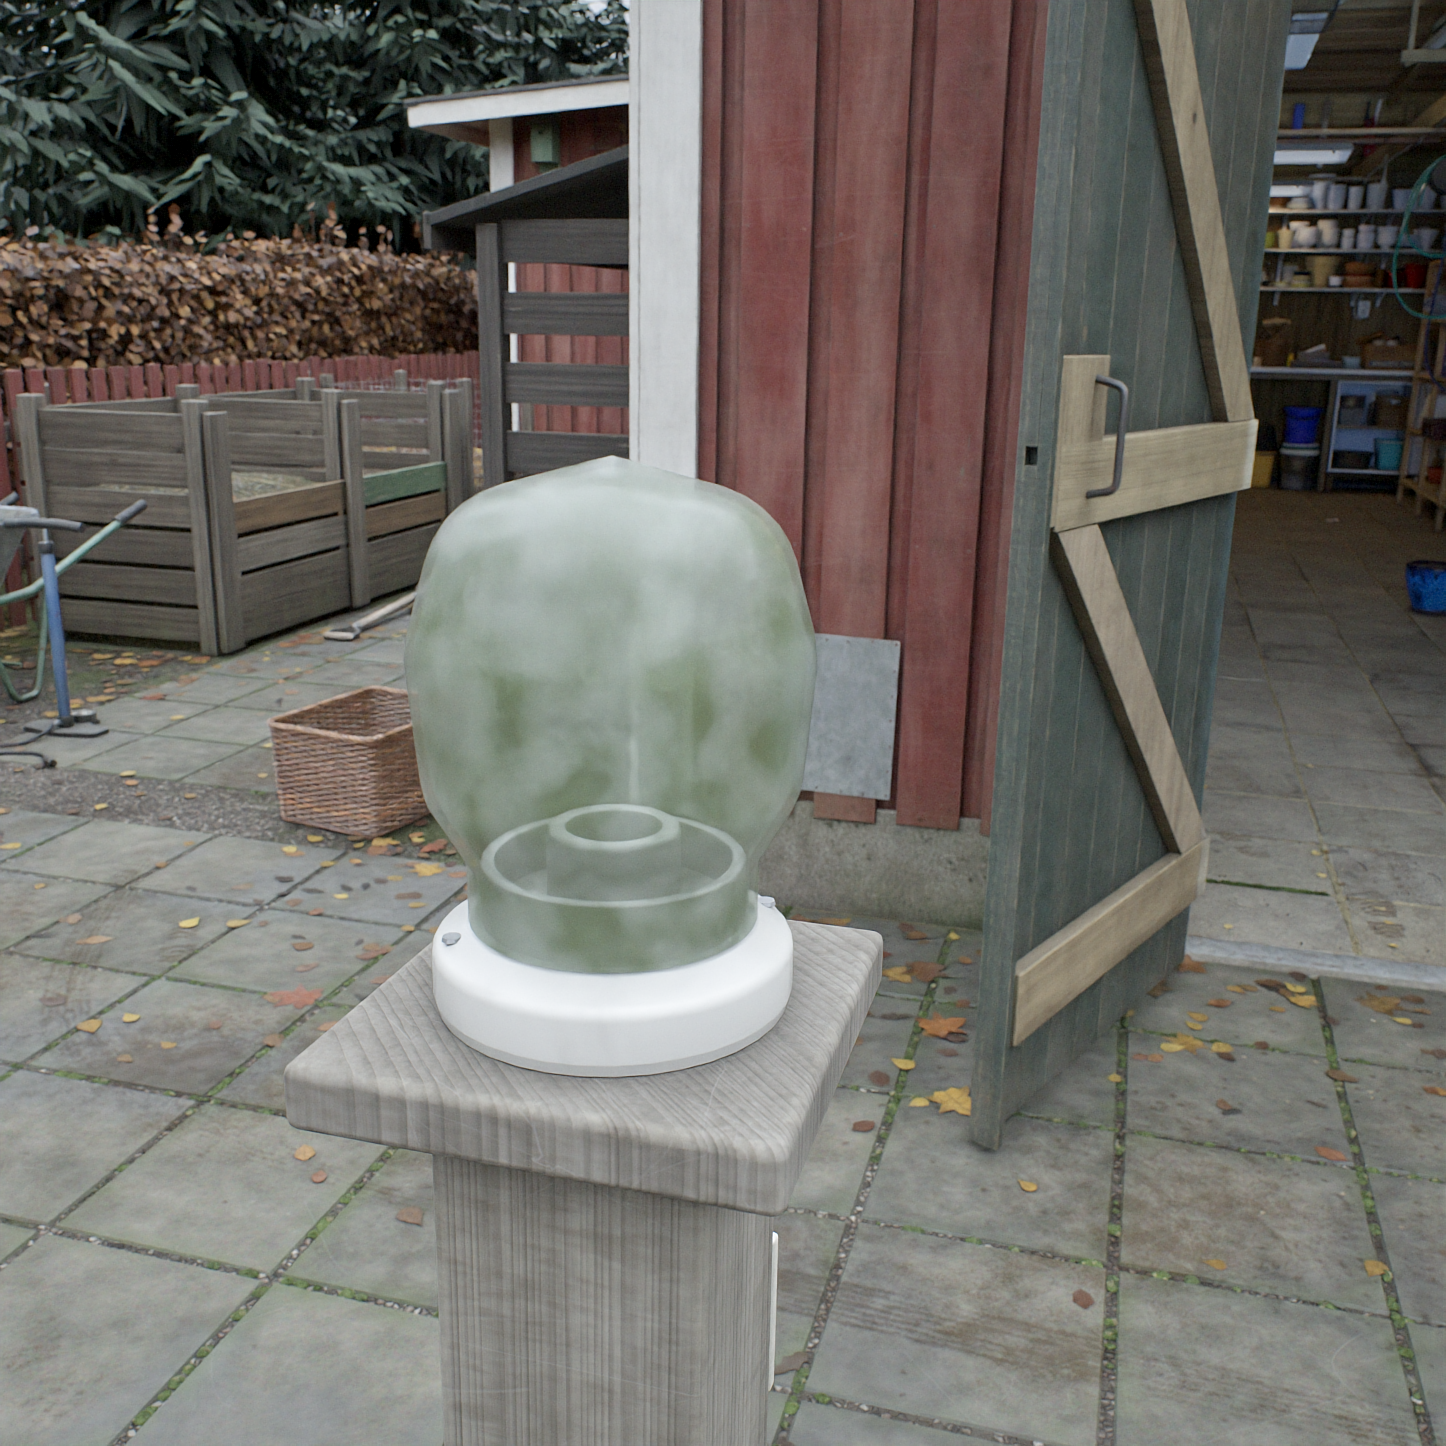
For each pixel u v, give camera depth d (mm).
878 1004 2678
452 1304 454
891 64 2628
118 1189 2069
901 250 2706
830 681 2960
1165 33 1951
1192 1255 1967
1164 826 2565
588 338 8752
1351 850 3522
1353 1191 2121
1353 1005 2706
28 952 2825
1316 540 8744
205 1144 2185
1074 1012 2413
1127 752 2392
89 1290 1856
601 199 3295
